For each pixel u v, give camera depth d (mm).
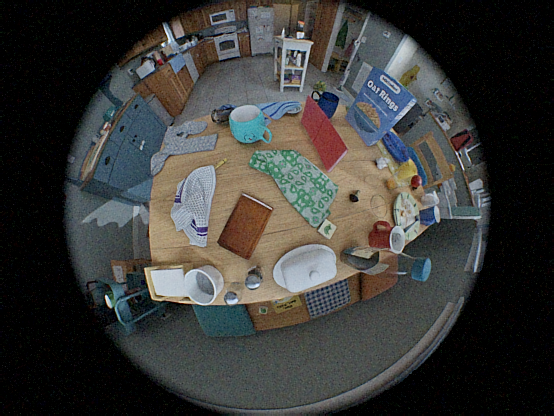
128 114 524
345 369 160
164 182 355
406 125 1273
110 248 532
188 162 375
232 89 1605
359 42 651
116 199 670
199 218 294
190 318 567
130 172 709
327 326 433
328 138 310
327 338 351
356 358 188
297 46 814
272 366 245
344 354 230
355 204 356
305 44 778
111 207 626
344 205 354
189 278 246
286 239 325
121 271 472
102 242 448
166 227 318
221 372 193
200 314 411
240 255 301
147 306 466
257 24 1171
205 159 378
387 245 245
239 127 300
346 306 517
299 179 352
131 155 700
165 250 299
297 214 343
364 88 278
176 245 307
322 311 501
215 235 321
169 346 250
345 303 510
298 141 405
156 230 312
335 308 505
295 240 325
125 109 456
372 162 402
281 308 502
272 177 367
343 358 213
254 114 346
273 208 338
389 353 133
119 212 736
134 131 678
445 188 384
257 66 1952
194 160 377
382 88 217
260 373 210
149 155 967
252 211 330
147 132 881
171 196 343
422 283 347
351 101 1651
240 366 241
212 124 421
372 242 307
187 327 459
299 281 239
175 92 1078
